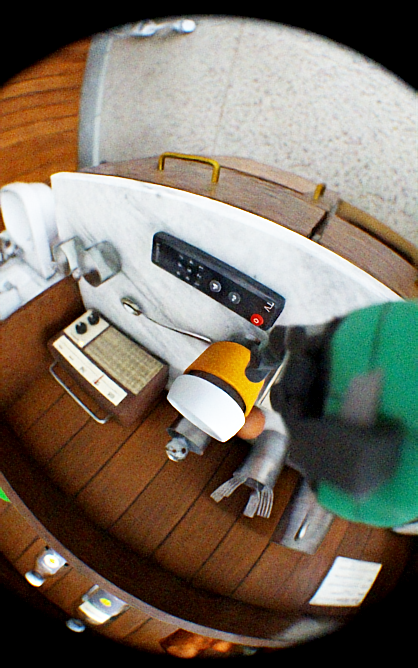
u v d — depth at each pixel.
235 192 0.267
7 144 0.607
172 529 0.350
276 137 0.688
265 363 0.157
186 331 0.347
